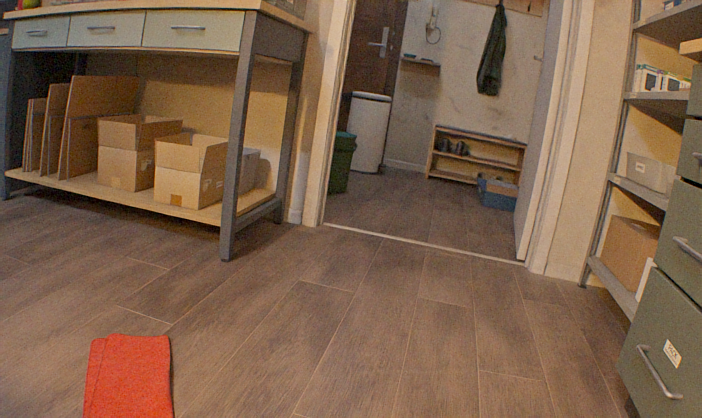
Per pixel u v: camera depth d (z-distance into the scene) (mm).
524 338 1391
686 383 694
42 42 1558
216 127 2143
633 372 935
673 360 767
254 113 2092
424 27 3894
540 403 1057
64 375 857
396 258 1930
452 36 3867
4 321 968
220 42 1425
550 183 1912
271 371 1054
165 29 1448
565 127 1828
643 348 884
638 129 1769
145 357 988
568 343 1387
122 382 882
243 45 1413
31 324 995
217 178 1767
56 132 1775
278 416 905
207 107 2128
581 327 1515
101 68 2190
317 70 1990
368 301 1501
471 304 1592
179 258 1577
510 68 3835
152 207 1625
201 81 2102
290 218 2166
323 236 2057
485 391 1091
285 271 1628
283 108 2061
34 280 1205
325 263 1759
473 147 4074
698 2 1019
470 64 3899
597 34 1709
